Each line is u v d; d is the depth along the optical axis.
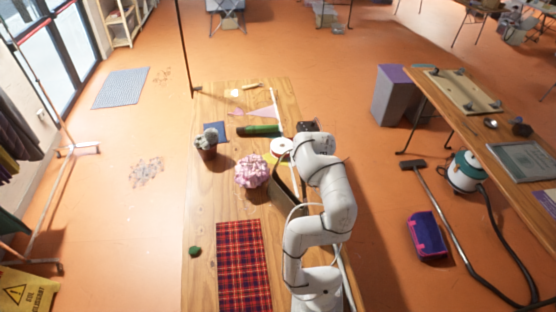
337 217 0.670
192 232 1.241
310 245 0.728
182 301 1.029
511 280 1.773
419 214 2.028
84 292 1.713
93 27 3.636
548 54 4.635
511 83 3.764
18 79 2.157
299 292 0.803
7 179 1.412
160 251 1.961
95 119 2.998
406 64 3.948
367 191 2.356
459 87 2.105
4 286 1.375
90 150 2.656
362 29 4.811
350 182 2.422
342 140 2.781
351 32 4.683
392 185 2.399
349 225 0.686
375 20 5.195
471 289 1.745
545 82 3.845
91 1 3.503
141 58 3.989
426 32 4.942
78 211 2.161
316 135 0.821
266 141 1.647
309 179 0.740
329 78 3.576
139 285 1.778
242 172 1.363
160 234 2.056
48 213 2.132
